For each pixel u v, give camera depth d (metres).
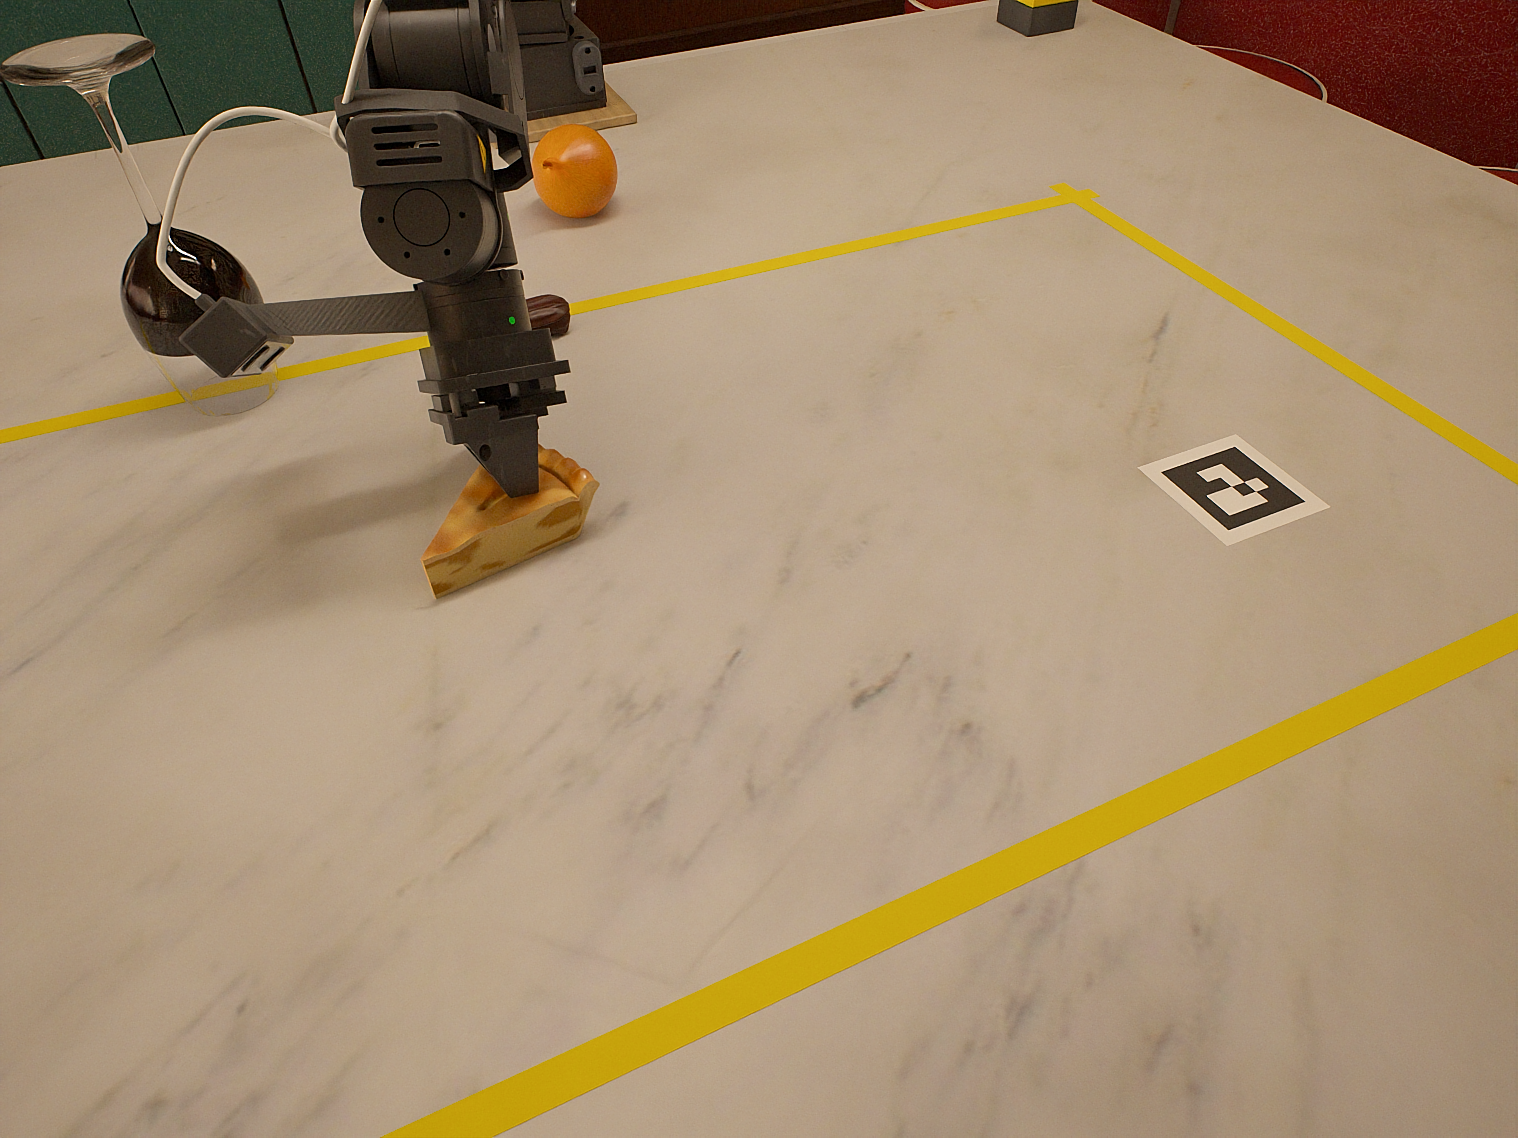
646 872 0.437
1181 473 0.621
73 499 0.624
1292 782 0.463
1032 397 0.681
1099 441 0.646
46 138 2.343
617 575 0.567
